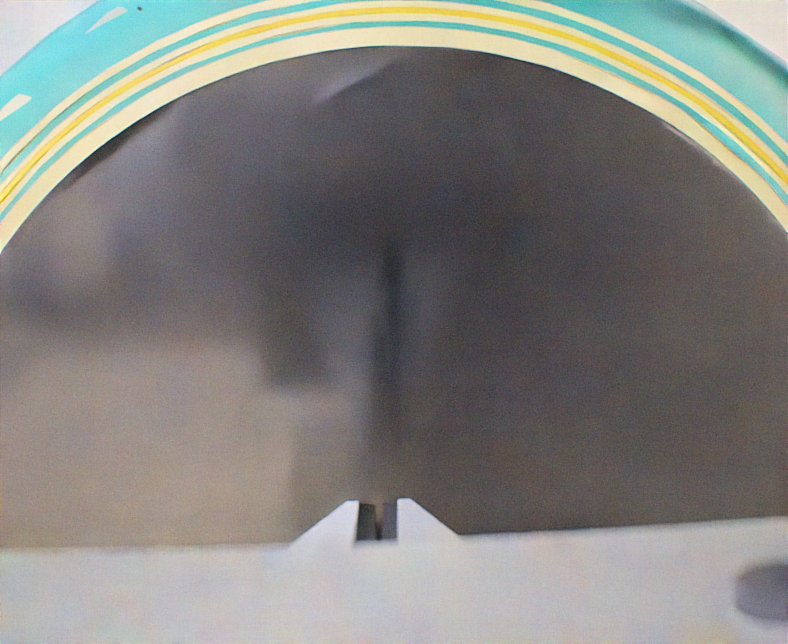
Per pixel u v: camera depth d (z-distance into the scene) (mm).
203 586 74
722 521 199
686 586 69
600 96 189
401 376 198
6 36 249
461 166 192
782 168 190
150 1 192
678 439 198
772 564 66
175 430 201
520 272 194
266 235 195
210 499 203
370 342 197
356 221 194
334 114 192
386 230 194
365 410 199
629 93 189
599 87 189
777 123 189
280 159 193
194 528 204
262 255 196
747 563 72
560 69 189
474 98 190
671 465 198
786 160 190
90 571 78
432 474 201
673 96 189
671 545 77
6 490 205
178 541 205
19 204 197
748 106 189
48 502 205
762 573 65
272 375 199
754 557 73
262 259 196
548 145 191
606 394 197
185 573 77
